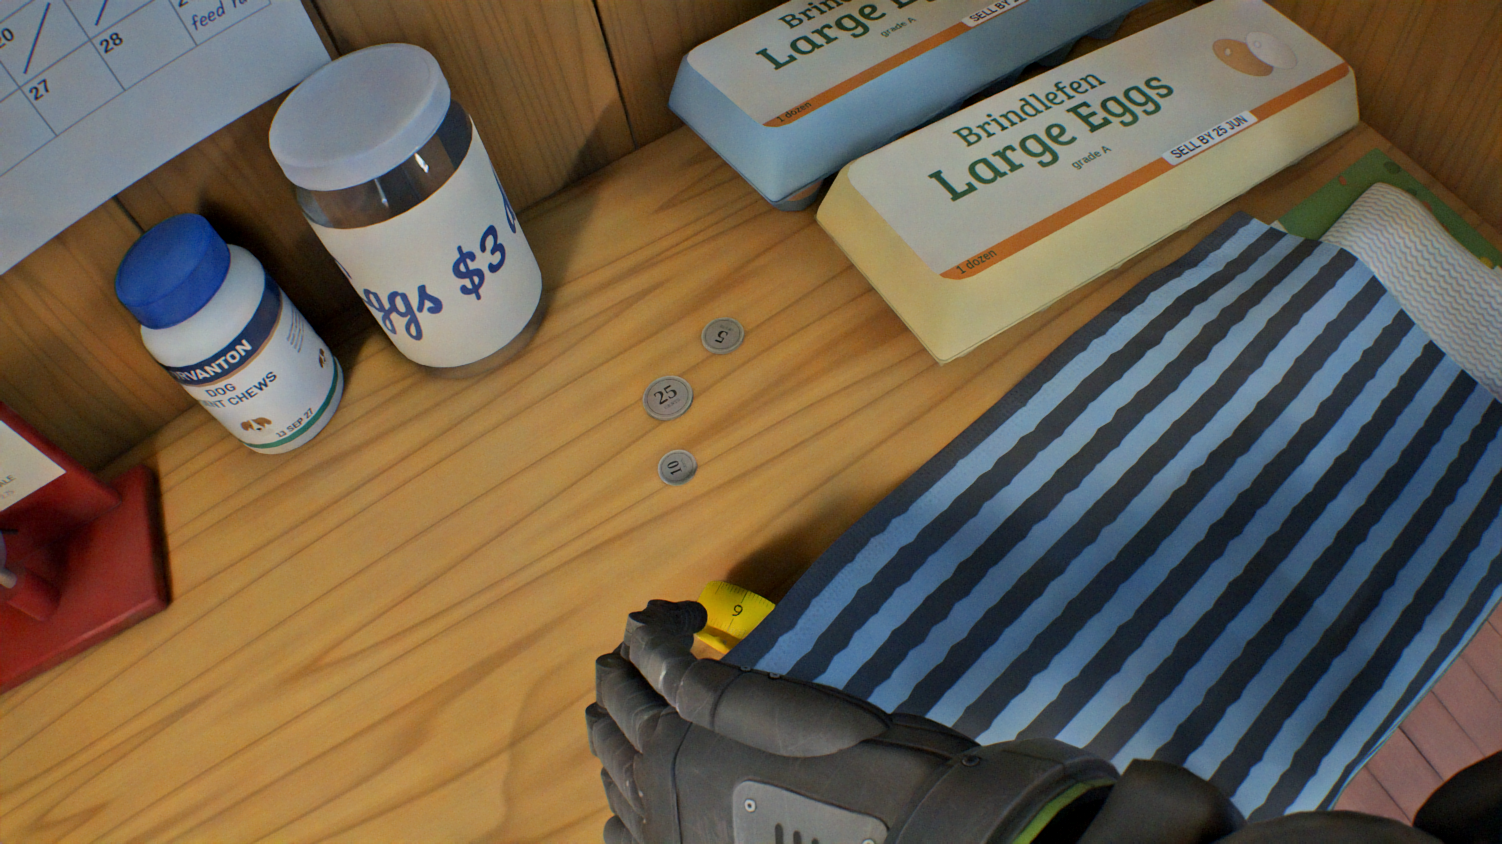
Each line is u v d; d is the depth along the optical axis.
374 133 0.338
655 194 0.510
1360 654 0.327
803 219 0.487
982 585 0.370
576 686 0.368
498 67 0.443
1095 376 0.412
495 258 0.413
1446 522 0.347
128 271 0.360
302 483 0.436
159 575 0.410
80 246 0.369
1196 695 0.334
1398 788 1.049
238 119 0.379
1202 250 0.446
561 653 0.377
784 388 0.433
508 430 0.438
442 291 0.401
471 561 0.404
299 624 0.396
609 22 0.460
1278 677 0.333
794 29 0.466
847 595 0.358
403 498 0.425
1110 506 0.381
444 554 0.407
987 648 0.355
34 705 0.384
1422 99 0.441
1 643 0.392
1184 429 0.392
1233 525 0.366
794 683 0.209
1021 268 0.375
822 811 0.188
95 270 0.383
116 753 0.368
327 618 0.396
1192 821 0.138
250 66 0.355
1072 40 0.493
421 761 0.357
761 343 0.448
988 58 0.466
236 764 0.362
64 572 0.410
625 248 0.491
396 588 0.400
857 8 0.471
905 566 0.374
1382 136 0.482
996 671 0.348
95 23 0.299
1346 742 0.313
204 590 0.410
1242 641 0.342
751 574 0.386
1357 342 0.388
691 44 0.500
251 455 0.449
